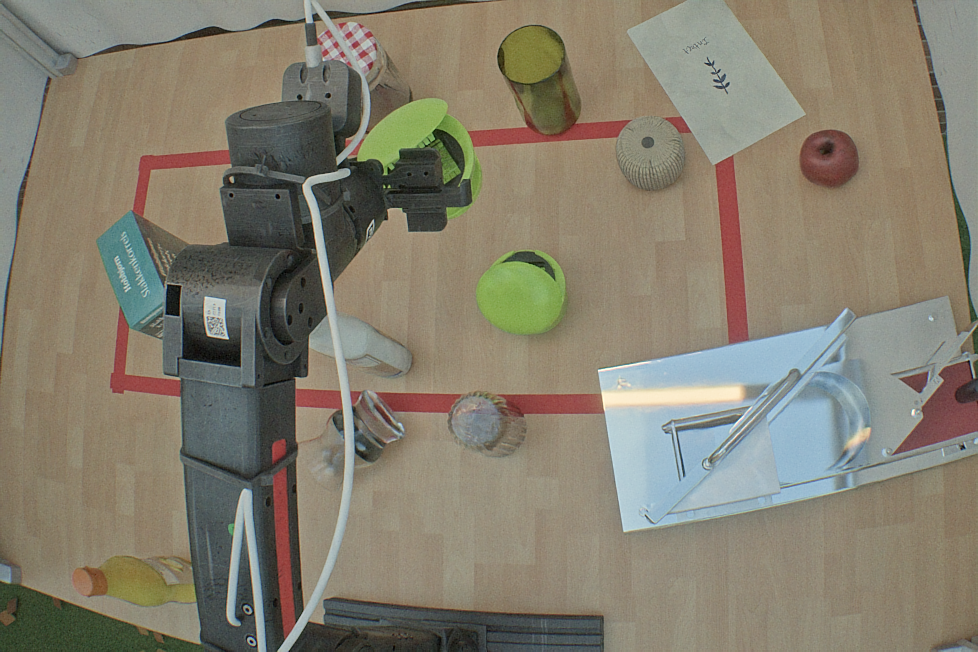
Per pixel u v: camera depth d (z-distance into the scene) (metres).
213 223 1.028
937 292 0.854
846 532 0.771
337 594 0.821
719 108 0.979
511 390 0.888
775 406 0.732
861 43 0.985
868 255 0.883
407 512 0.850
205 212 1.036
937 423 0.747
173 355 0.382
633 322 0.897
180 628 0.818
